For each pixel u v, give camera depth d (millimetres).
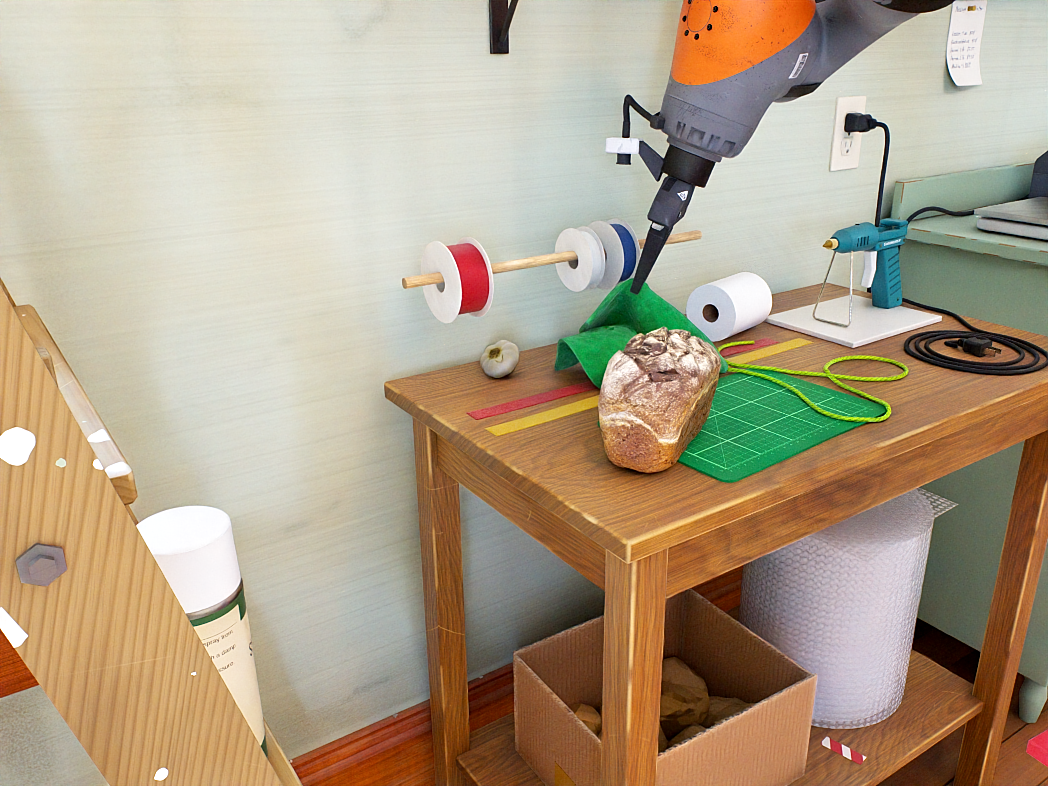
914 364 1096
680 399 789
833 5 912
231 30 884
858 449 871
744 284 1185
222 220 933
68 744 1008
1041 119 1755
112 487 420
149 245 900
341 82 960
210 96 891
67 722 435
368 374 1083
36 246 844
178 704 465
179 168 894
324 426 1071
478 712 1334
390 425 1122
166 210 899
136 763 460
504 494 945
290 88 932
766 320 1263
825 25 918
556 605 1389
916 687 1354
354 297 1043
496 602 1315
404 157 1026
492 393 1021
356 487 1121
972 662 1681
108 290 891
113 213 873
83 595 425
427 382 1057
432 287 997
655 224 935
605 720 850
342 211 1004
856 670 1277
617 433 807
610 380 804
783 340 1190
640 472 830
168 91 868
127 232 885
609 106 1166
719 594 1586
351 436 1095
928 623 1644
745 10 853
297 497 1078
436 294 992
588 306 1246
